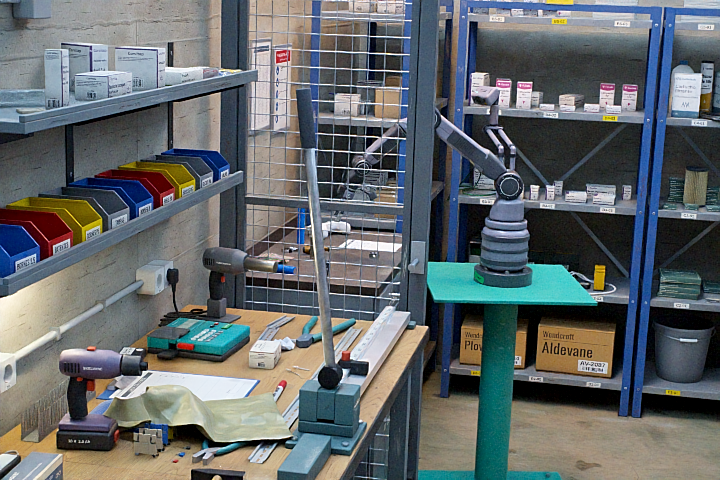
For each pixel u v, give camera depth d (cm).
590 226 566.9
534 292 399.4
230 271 333.2
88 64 255.8
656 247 562.2
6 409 253.5
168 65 329.3
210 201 374.0
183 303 356.9
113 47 293.0
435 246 576.5
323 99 509.7
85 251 239.2
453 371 545.9
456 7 559.8
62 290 275.5
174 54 333.8
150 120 320.2
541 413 533.1
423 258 359.2
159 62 266.8
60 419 255.3
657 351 539.2
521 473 462.1
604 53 549.6
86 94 242.6
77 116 221.8
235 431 250.0
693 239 549.8
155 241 330.6
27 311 259.4
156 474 231.7
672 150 551.8
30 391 263.7
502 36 557.9
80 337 287.2
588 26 548.7
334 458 242.6
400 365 304.2
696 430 518.7
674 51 542.8
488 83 531.5
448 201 579.1
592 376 538.4
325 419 253.3
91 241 241.7
